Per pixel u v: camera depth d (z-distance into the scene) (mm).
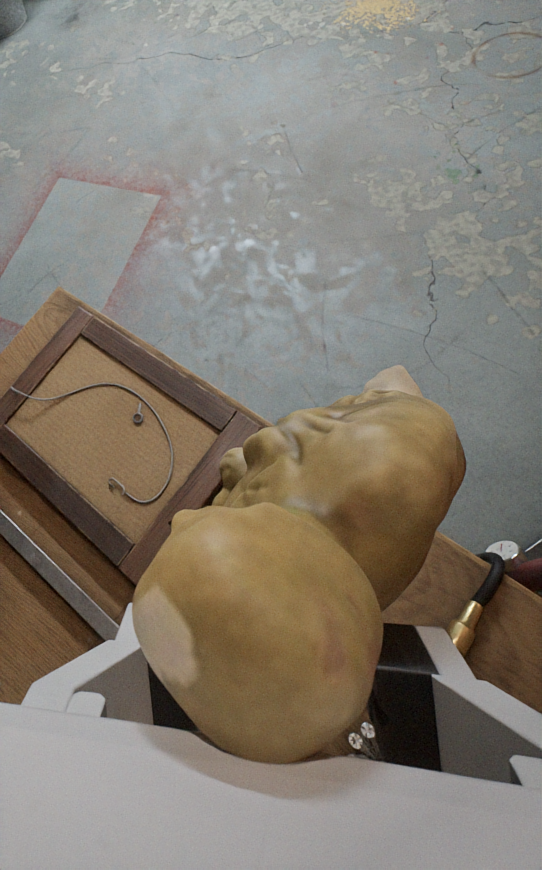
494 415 1172
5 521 641
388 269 1394
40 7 2514
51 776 68
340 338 1360
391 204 1469
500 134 1449
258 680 65
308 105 1717
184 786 64
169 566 75
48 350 722
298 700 63
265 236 1562
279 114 1742
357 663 66
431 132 1523
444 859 54
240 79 1869
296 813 60
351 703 65
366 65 1704
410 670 93
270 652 65
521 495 1097
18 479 674
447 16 1679
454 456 109
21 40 2449
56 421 676
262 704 65
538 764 72
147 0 2251
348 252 1453
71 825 61
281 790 63
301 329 1406
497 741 81
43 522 639
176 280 1604
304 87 1754
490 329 1249
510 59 1536
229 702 66
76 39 2303
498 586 471
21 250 1877
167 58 2049
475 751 85
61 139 2057
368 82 1674
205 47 2002
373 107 1627
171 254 1651
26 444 673
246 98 1821
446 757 90
